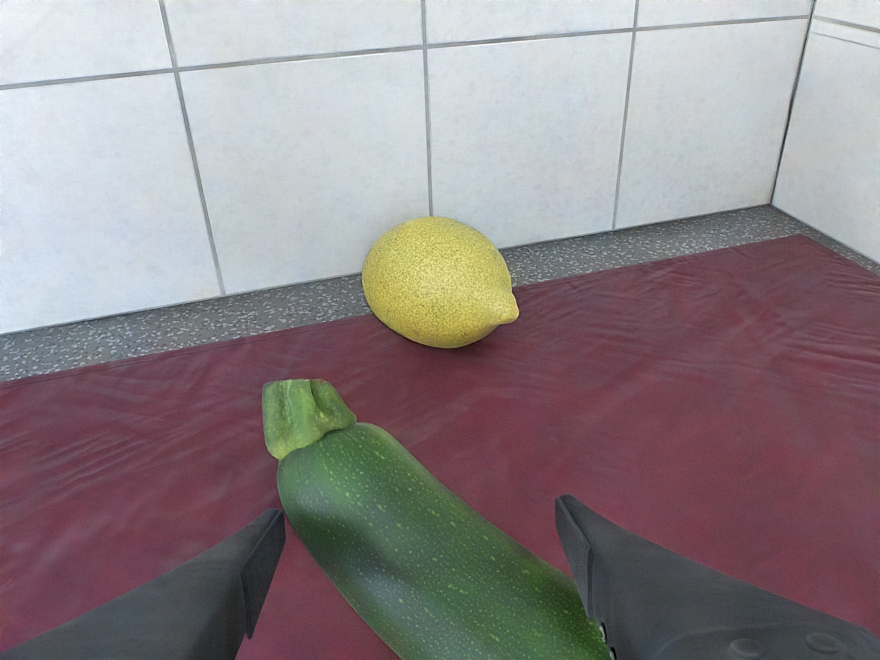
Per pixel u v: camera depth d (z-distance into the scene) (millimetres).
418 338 407
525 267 518
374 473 165
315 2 413
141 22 390
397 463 169
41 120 398
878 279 492
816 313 456
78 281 451
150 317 469
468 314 390
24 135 399
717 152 561
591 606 147
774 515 313
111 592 285
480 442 358
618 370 408
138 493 332
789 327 442
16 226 422
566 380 400
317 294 491
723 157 565
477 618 153
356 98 449
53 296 450
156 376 411
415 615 156
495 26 454
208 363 421
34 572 294
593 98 502
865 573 286
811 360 412
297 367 416
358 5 422
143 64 401
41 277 442
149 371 416
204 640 119
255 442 361
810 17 532
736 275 501
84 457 354
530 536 306
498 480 335
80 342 445
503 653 151
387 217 498
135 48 395
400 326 405
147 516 320
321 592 284
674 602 116
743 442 354
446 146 485
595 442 356
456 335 398
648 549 140
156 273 465
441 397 390
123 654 105
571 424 368
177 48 402
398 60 446
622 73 500
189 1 392
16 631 270
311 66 431
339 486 162
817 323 446
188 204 449
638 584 125
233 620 135
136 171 429
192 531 312
